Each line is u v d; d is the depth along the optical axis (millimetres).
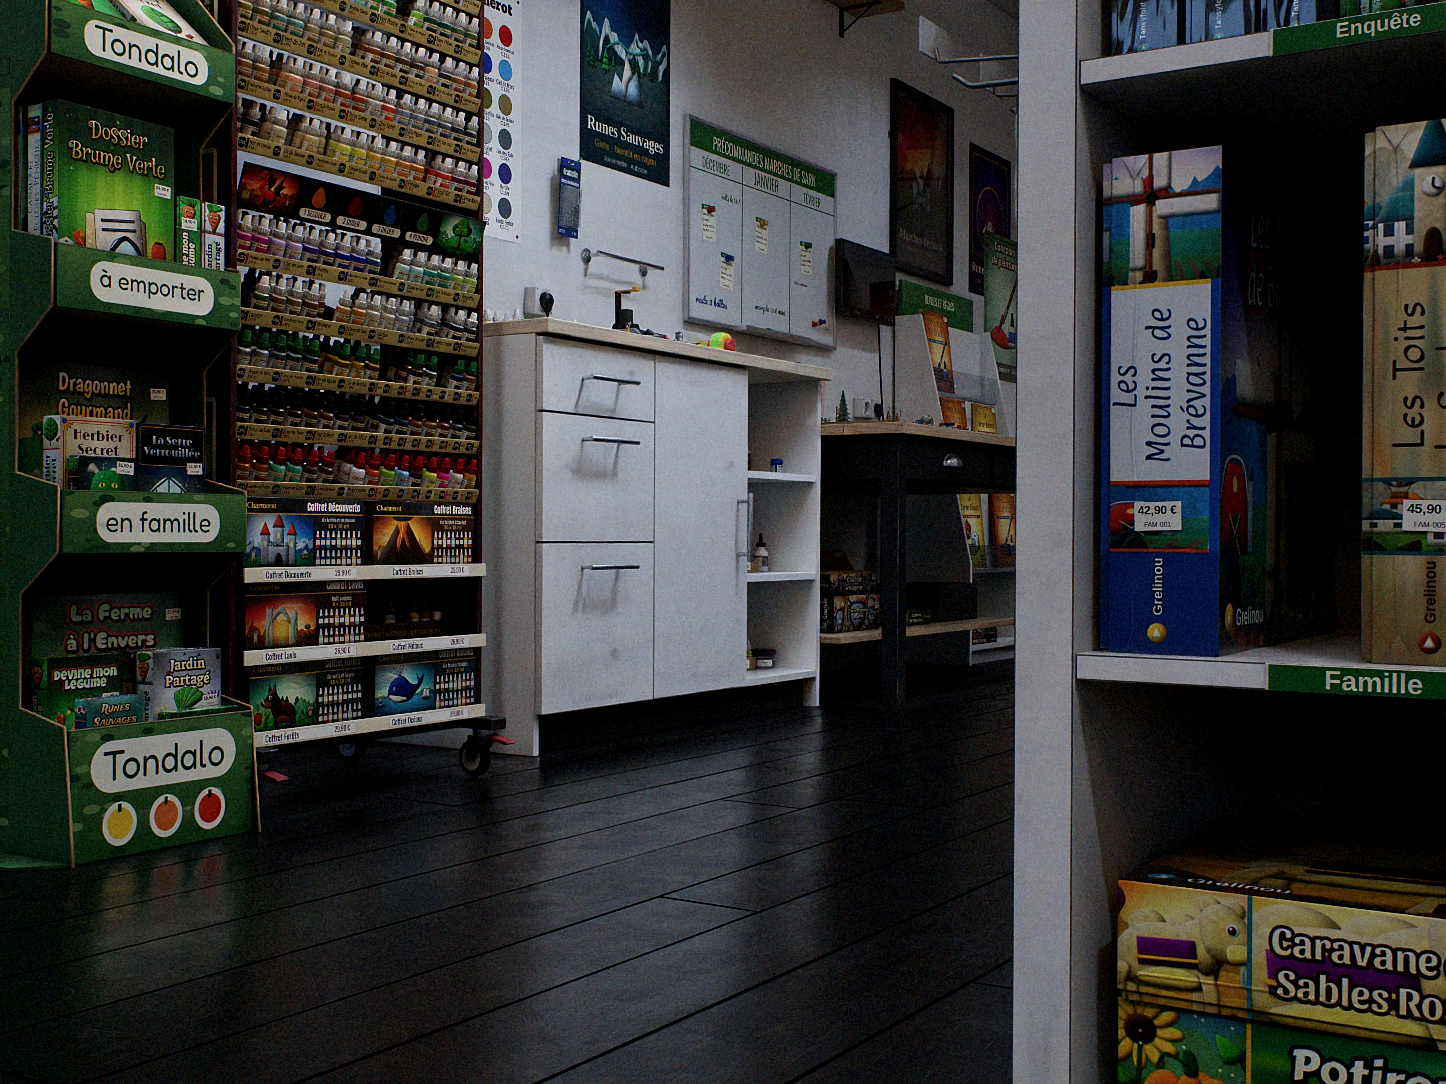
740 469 3955
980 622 5217
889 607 4340
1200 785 1176
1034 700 970
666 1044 1456
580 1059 1412
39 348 2442
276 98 2642
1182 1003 947
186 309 2404
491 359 3384
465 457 3049
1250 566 987
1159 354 950
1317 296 1127
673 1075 1372
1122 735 1031
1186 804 1148
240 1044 1449
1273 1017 919
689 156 4699
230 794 2442
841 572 4661
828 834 2482
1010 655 6067
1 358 2281
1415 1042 879
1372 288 891
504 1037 1472
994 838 2453
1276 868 999
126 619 2450
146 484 2412
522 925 1896
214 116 2522
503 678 3368
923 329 5779
